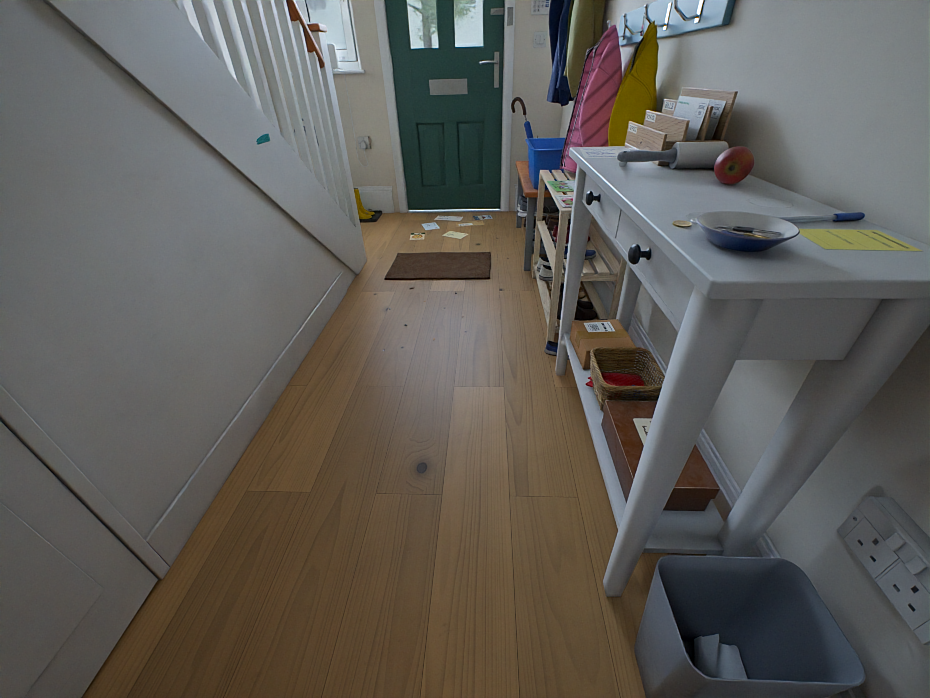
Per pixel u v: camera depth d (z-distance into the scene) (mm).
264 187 1380
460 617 870
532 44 2741
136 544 879
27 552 669
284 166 1516
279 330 1500
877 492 562
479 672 789
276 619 876
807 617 635
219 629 863
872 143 570
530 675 783
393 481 1165
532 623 857
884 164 553
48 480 705
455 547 999
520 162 2761
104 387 816
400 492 1134
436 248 2709
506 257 2547
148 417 922
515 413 1384
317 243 1834
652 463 629
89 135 784
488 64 2817
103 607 806
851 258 451
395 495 1126
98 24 792
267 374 1407
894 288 408
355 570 958
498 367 1602
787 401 731
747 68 845
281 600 907
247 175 1283
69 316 747
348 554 991
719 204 638
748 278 415
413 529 1041
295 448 1279
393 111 2993
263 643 839
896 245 478
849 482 606
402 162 3210
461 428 1332
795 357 509
